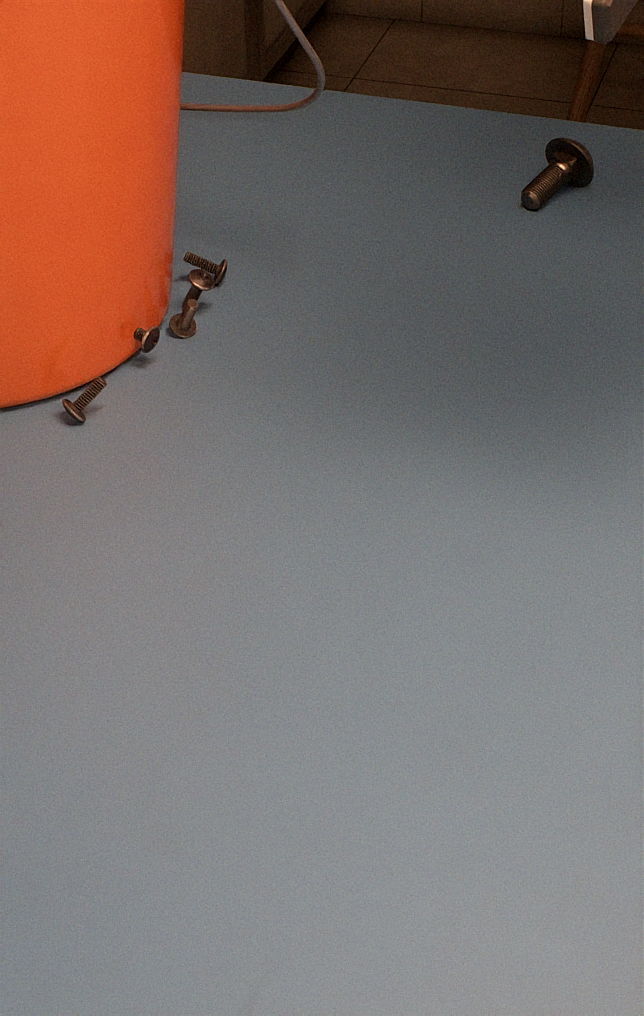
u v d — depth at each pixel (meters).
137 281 0.816
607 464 0.771
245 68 2.685
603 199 0.956
